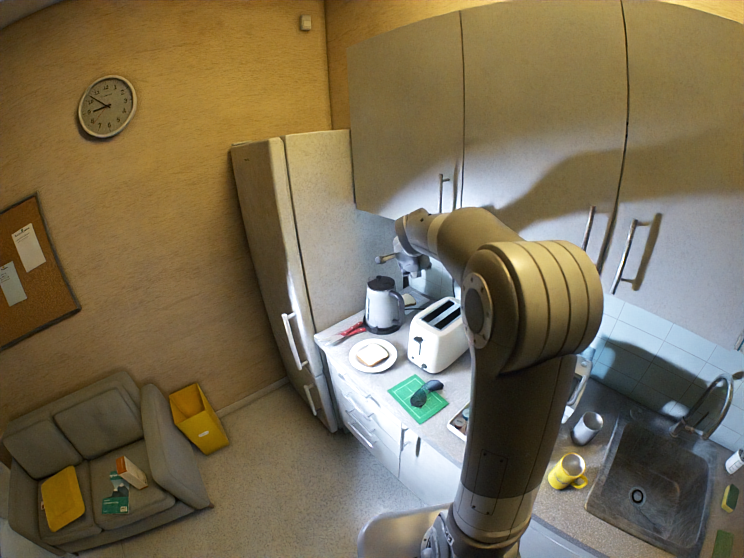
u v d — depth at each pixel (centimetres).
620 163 39.5
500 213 66.6
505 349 17.1
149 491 82.6
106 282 103.0
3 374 56.7
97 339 104.4
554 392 17.3
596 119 39.8
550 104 46.0
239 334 168.0
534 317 15.7
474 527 21.4
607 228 46.3
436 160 75.8
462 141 67.0
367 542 36.2
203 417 135.1
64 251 82.5
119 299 110.1
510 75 49.5
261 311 174.0
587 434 60.3
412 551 34.1
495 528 20.1
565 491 52.0
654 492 47.1
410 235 48.9
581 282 16.3
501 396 18.9
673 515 34.7
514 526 20.0
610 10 25.2
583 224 50.6
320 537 105.5
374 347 111.5
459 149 68.7
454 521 24.7
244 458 147.0
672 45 19.4
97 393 92.1
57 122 60.5
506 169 60.8
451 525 24.3
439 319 98.7
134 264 112.0
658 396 62.4
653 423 59.5
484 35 48.7
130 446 101.6
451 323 96.2
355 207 116.6
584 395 79.9
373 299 116.5
